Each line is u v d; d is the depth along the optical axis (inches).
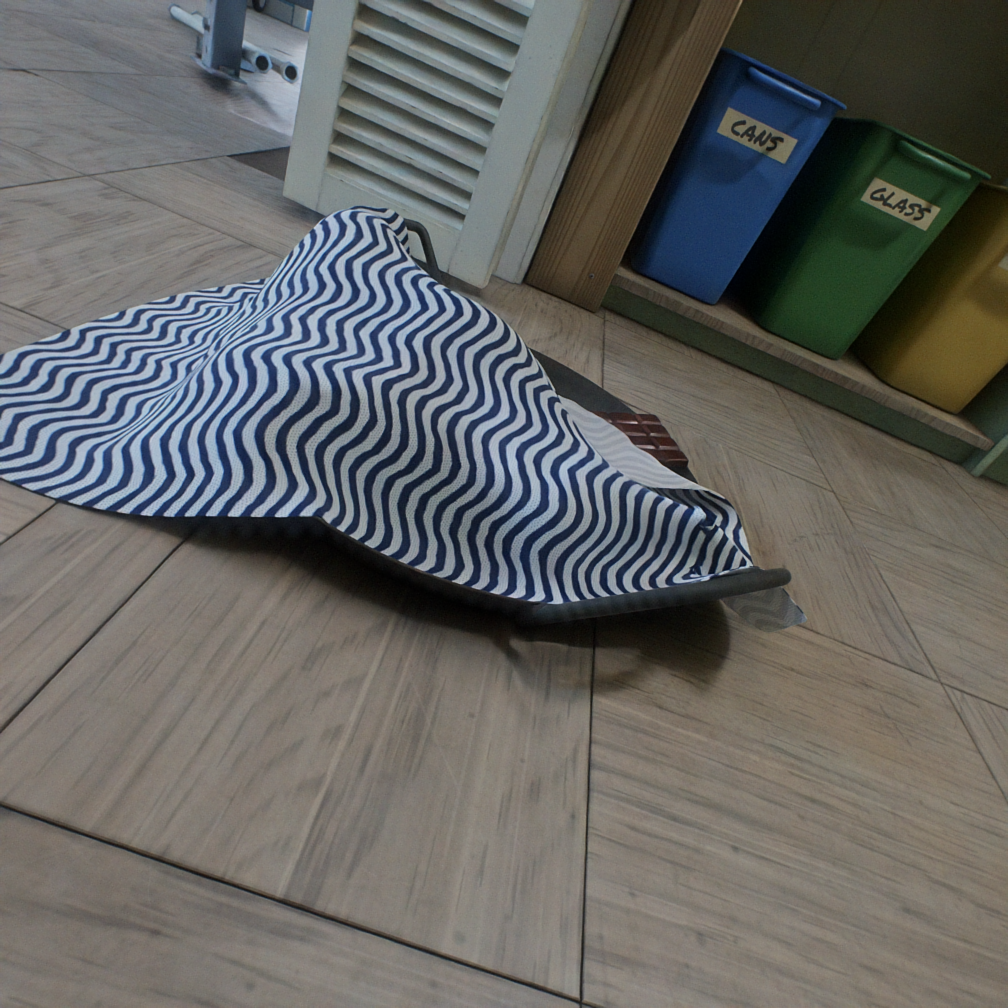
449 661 13.71
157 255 23.79
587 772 12.77
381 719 12.01
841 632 20.56
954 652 22.29
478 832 10.98
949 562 28.76
